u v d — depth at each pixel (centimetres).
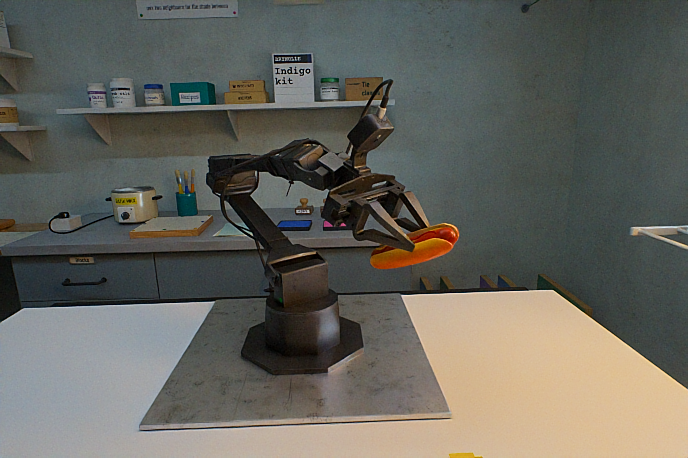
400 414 56.6
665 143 141.1
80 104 189.7
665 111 140.8
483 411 58.0
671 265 140.0
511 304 90.9
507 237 205.1
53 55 184.8
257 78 187.4
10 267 207.8
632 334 159.7
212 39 183.5
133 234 152.5
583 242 190.1
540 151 195.5
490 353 72.3
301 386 63.1
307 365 66.8
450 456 50.4
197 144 194.1
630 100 157.3
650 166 148.2
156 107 170.9
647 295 151.3
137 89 188.3
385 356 70.5
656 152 145.2
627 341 162.6
